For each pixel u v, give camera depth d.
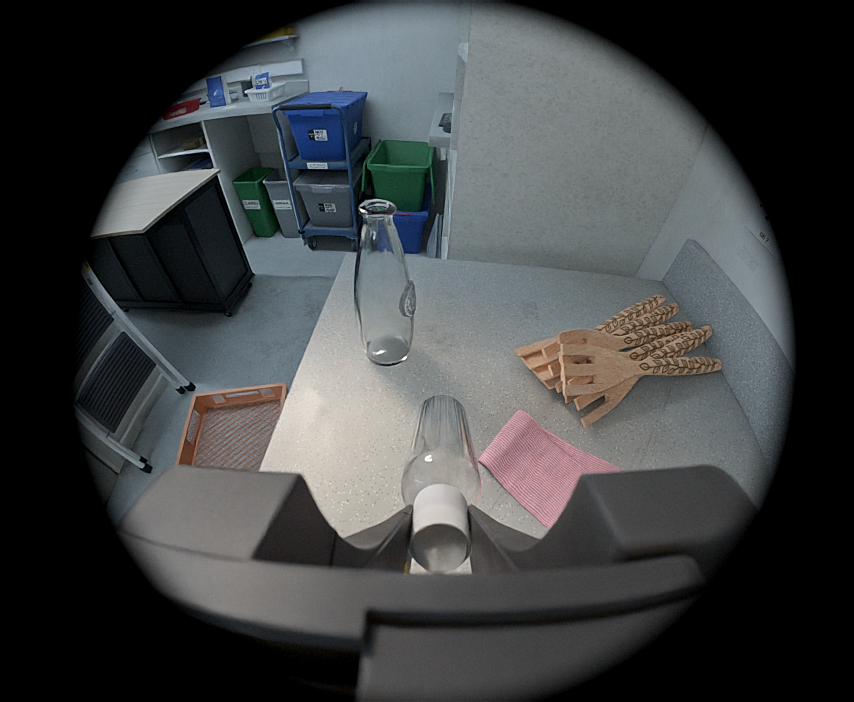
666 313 0.442
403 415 0.338
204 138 1.811
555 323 0.451
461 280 0.506
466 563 0.249
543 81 0.414
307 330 1.685
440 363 0.389
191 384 1.367
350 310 0.444
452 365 0.388
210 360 1.512
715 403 0.370
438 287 0.491
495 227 0.601
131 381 1.064
